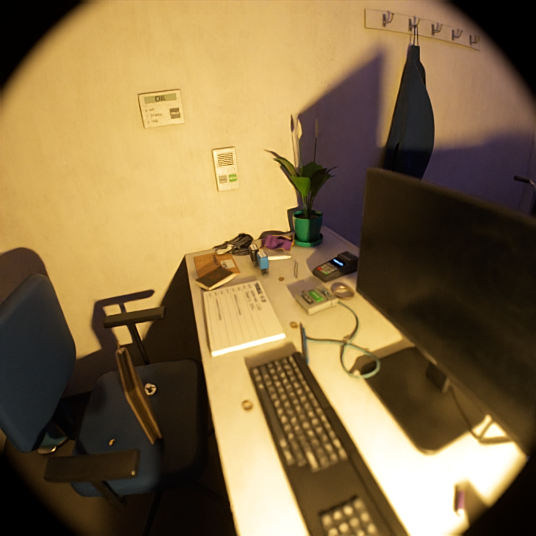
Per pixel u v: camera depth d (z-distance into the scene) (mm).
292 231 1451
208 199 1240
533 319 322
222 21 953
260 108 1142
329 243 1294
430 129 1244
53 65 834
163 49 937
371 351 717
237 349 759
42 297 778
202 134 1116
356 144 1351
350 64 1169
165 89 1001
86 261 1180
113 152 1037
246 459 509
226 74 1044
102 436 825
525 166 1853
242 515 426
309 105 1198
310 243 1260
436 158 1546
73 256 1152
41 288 777
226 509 987
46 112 895
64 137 954
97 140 999
